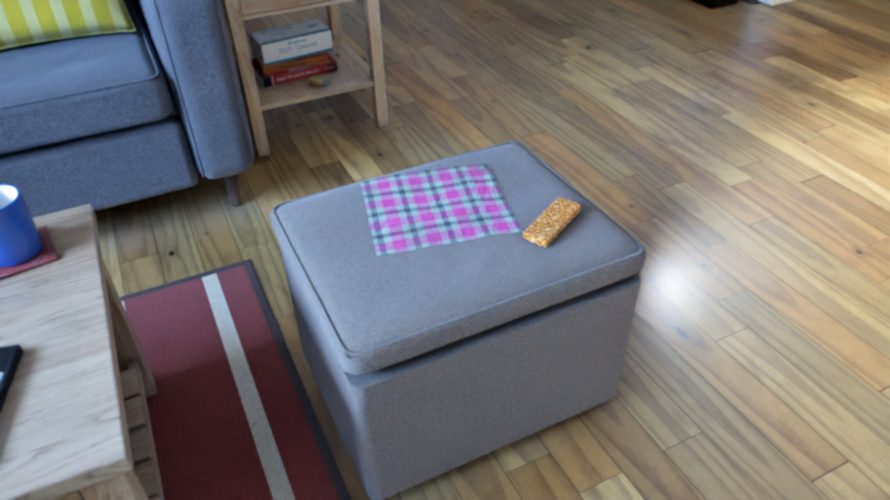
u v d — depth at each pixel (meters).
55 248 1.030
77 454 0.740
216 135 1.635
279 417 1.287
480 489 1.165
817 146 2.040
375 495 1.093
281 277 1.614
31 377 0.829
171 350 1.429
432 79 2.466
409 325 0.927
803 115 2.194
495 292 0.974
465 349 0.979
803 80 2.397
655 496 1.148
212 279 1.606
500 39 2.752
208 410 1.303
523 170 1.233
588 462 1.202
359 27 2.889
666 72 2.472
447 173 1.210
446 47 2.698
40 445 0.751
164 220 1.807
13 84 1.460
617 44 2.686
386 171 1.978
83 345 0.869
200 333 1.466
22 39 1.579
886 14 2.883
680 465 1.193
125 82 1.490
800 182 1.889
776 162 1.973
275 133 2.171
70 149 1.523
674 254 1.652
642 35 2.755
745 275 1.586
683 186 1.885
